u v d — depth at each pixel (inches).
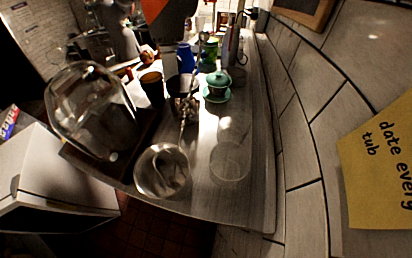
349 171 2.85
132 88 19.10
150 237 31.09
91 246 24.98
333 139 4.10
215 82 15.99
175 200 8.89
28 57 37.39
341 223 2.63
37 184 11.30
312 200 4.36
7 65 55.45
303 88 6.94
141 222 33.50
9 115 16.67
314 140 5.32
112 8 19.92
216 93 17.32
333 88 4.37
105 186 33.48
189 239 32.21
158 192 9.92
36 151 13.37
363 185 2.23
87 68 73.40
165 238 31.59
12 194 6.62
